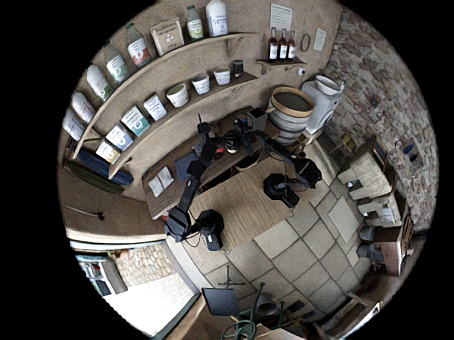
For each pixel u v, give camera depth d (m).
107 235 0.349
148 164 0.839
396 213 0.609
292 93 1.052
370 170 0.962
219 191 0.864
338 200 1.497
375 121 0.913
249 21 0.333
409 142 0.432
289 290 1.038
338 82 1.107
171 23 0.124
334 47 0.689
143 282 0.914
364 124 1.136
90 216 0.245
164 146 0.841
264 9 0.237
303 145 1.293
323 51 0.775
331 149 1.850
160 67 0.354
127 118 0.347
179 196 0.771
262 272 1.190
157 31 0.120
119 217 0.589
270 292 1.049
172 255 1.239
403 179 0.678
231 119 1.023
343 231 1.305
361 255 0.998
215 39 0.281
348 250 1.171
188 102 0.540
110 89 0.167
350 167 1.325
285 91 1.045
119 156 0.434
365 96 0.852
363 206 1.284
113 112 0.312
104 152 0.320
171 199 0.762
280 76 0.945
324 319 0.574
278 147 0.516
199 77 0.504
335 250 1.213
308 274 1.120
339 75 1.008
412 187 0.483
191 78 0.548
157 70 0.357
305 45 0.649
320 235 1.335
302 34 0.502
